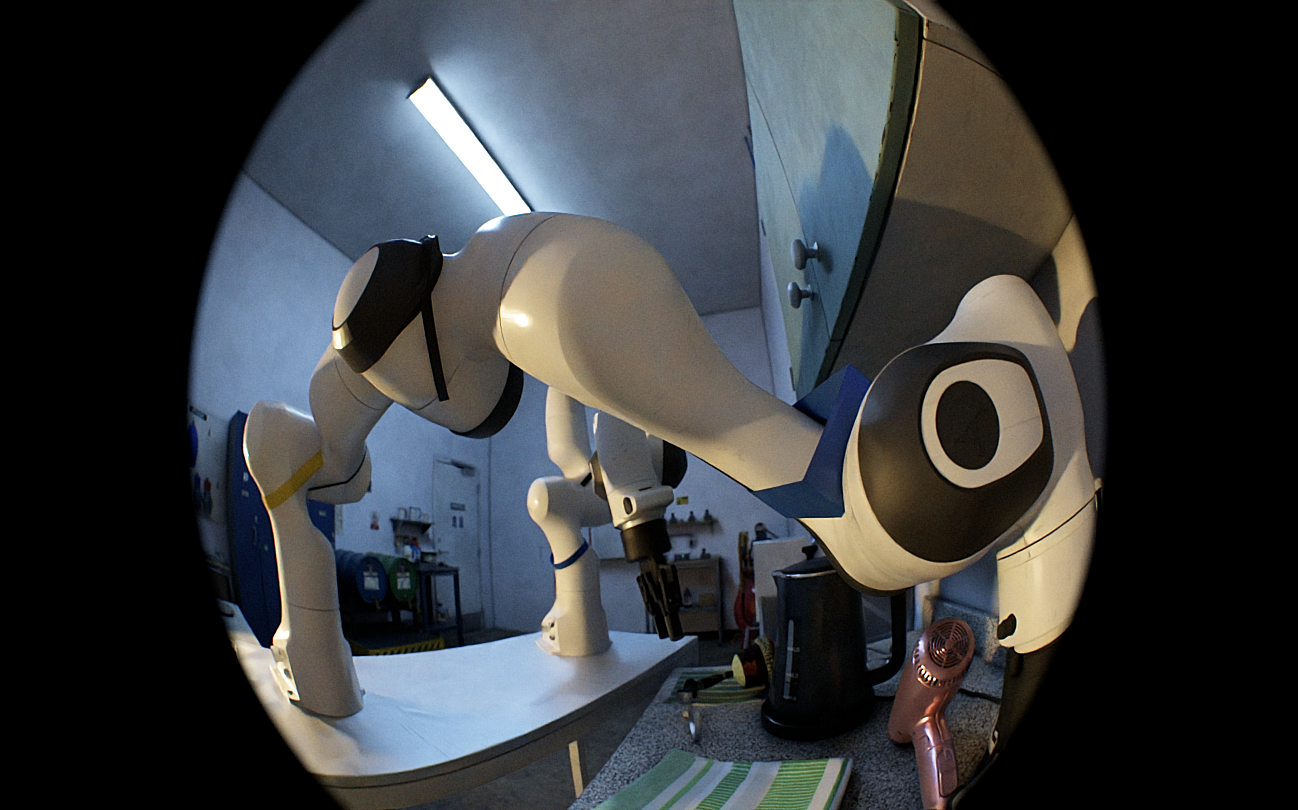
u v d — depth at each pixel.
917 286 0.330
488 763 0.350
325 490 0.406
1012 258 0.248
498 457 5.686
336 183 2.243
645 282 0.228
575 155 2.755
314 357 2.766
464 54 1.685
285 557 0.315
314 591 0.336
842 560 0.222
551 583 5.049
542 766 1.605
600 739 2.000
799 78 0.303
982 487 0.102
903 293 0.344
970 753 0.173
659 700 0.617
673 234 3.767
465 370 0.311
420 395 0.292
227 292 1.486
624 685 0.642
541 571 5.123
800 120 0.356
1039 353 0.112
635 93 2.261
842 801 0.228
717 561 4.234
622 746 0.445
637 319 0.227
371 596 2.581
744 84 2.171
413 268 0.246
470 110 2.145
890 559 0.141
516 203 2.996
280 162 1.599
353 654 2.220
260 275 1.936
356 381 0.337
